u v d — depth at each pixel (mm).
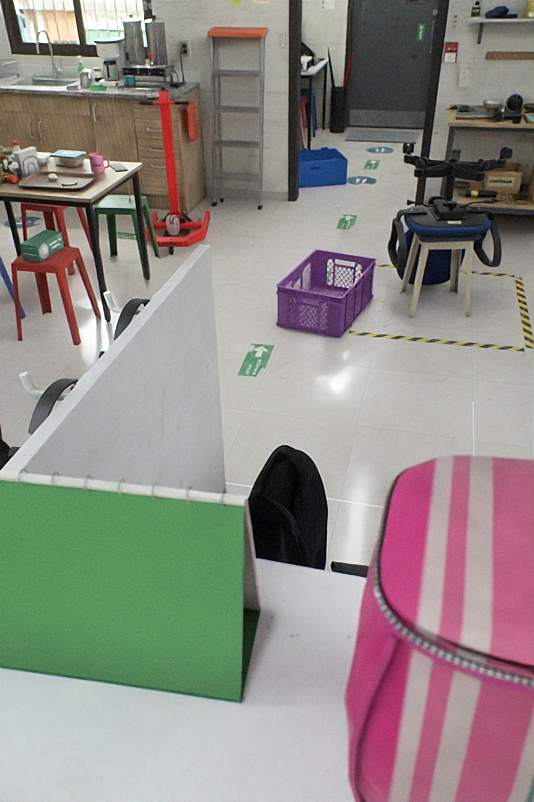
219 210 5588
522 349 3627
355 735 298
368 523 2555
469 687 259
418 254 4136
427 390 3308
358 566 1709
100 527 375
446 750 276
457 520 292
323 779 365
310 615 452
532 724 260
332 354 3610
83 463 729
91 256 4789
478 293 4209
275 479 1382
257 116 5448
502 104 4866
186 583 378
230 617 381
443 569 270
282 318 3849
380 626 287
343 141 7443
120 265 4650
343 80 7629
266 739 383
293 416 3140
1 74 5628
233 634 385
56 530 381
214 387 1184
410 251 4031
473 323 3881
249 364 3534
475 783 281
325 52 7517
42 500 375
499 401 3222
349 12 7244
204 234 4994
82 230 5225
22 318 3994
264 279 4431
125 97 5050
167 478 1001
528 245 4850
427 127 5182
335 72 7603
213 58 5181
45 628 406
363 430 3043
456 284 4190
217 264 4648
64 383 773
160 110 4615
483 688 258
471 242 3732
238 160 5682
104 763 374
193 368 1056
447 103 5073
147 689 410
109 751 379
